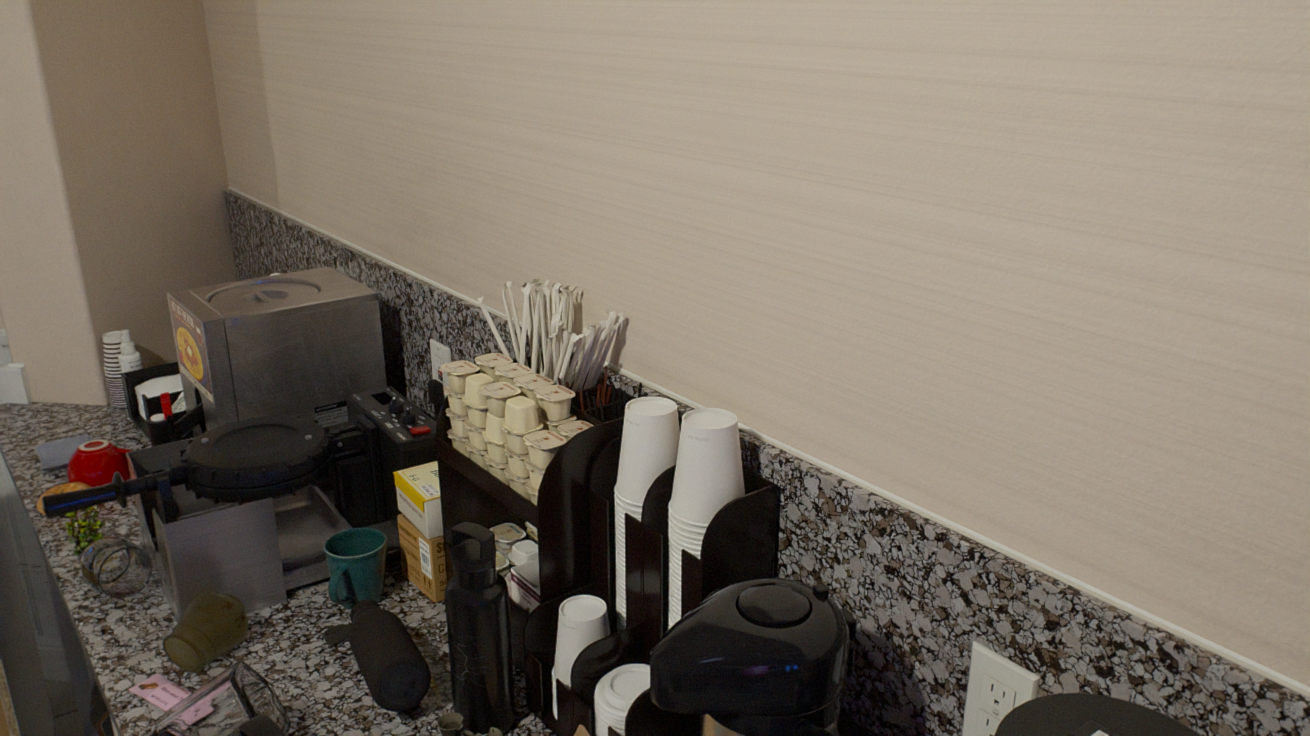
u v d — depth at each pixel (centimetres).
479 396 134.0
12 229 213.9
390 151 185.0
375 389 179.4
